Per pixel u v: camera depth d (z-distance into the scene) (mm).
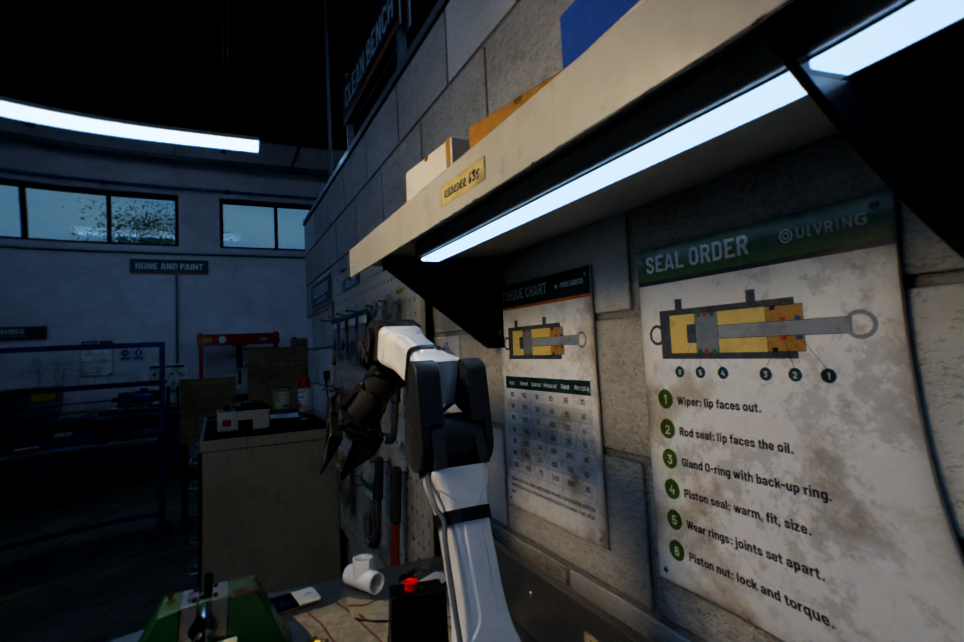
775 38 301
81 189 7006
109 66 5798
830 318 506
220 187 7584
